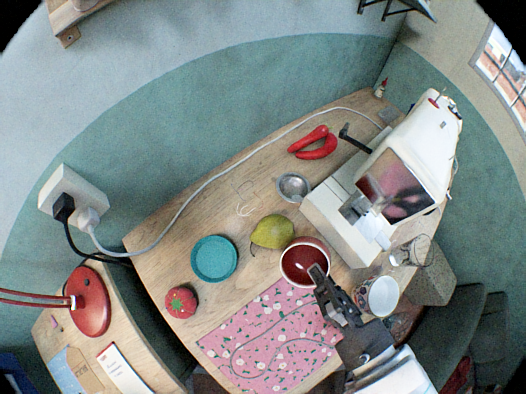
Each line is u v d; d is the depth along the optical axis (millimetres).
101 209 234
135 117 202
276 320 325
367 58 429
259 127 430
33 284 179
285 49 262
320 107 531
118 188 271
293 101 426
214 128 335
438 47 252
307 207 356
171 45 151
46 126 98
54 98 86
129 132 212
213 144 372
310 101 475
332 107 534
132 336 256
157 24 113
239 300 339
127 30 96
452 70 271
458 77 267
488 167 336
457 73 259
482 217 448
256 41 217
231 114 333
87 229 201
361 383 124
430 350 535
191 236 381
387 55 471
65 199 152
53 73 64
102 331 238
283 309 333
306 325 321
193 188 419
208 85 244
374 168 187
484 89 183
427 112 175
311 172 440
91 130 161
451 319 562
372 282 265
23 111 55
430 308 819
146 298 399
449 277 702
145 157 270
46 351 173
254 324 322
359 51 374
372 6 204
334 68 396
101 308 253
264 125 437
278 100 387
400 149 147
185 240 377
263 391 267
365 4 187
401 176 159
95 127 163
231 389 267
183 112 257
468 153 415
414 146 144
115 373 209
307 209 361
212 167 436
